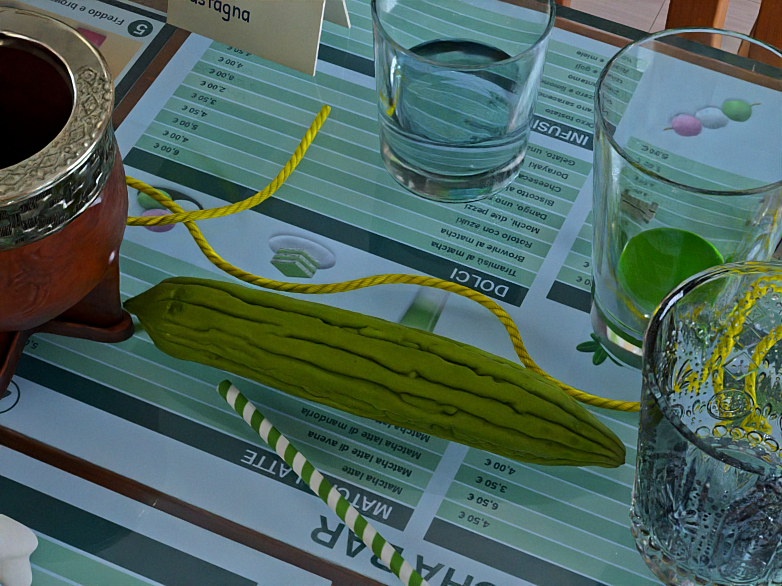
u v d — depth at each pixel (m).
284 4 0.743
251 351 0.625
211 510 0.626
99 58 0.594
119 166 0.609
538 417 0.614
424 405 0.612
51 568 0.609
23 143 0.653
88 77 0.589
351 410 0.625
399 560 0.599
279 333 0.622
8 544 0.577
